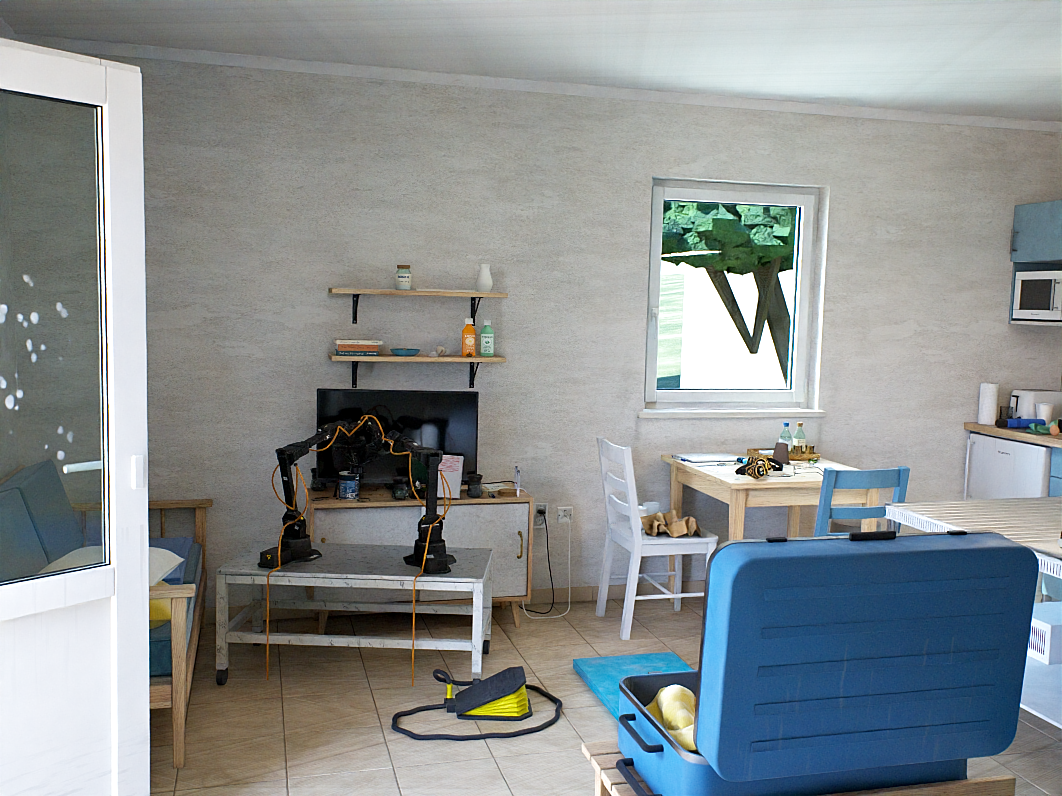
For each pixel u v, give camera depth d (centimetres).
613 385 510.0
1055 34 382.4
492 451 496.7
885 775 211.2
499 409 495.5
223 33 409.5
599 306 503.7
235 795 311.1
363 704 380.9
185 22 394.7
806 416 537.6
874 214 539.1
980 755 204.5
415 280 478.1
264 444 467.4
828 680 191.5
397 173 470.9
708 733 191.0
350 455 445.6
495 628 471.2
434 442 463.4
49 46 426.9
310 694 389.4
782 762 192.3
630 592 457.7
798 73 453.1
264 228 457.7
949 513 384.9
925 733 199.6
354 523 446.6
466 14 371.2
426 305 480.7
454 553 424.7
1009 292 566.4
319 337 469.1
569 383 503.7
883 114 532.2
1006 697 203.5
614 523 488.9
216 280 454.6
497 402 494.8
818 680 190.9
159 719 364.3
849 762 196.4
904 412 556.6
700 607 511.8
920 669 196.7
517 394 497.1
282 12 376.0
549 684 404.9
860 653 192.3
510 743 350.9
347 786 318.0
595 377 507.0
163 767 328.2
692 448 525.1
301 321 466.2
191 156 446.6
